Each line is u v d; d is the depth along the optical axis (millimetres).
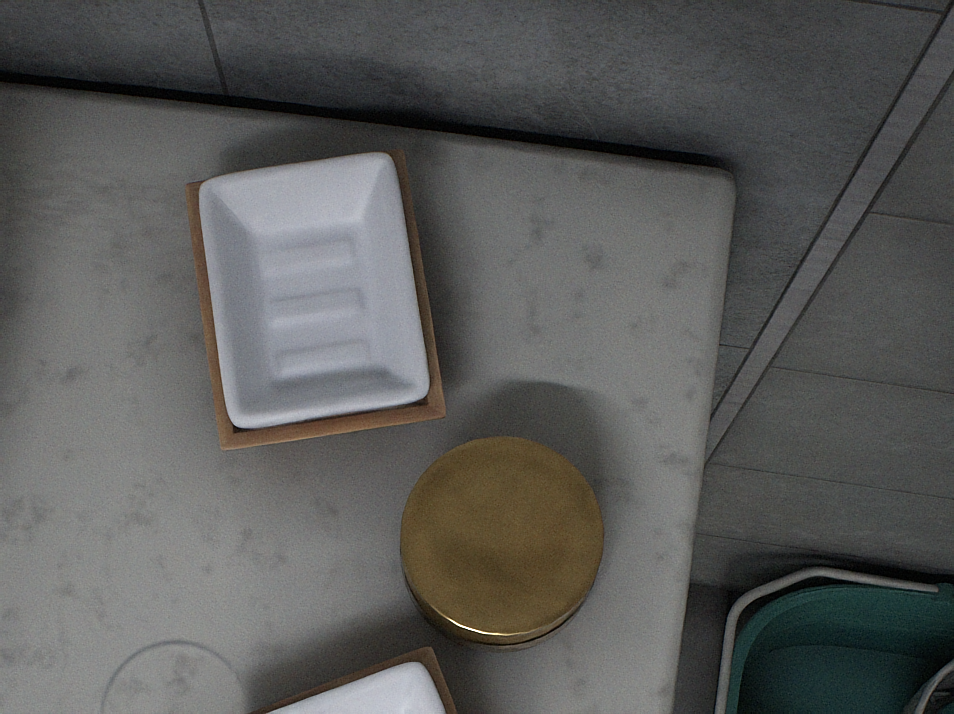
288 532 707
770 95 673
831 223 790
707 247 714
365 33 676
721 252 715
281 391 690
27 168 736
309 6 661
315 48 696
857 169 729
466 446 657
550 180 722
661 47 649
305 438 674
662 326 710
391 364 681
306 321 694
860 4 592
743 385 1057
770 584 1496
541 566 649
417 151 727
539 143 754
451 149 726
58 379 722
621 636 693
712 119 702
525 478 655
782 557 1566
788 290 884
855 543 1463
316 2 656
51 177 735
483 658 695
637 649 692
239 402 664
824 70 645
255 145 732
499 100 718
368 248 694
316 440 712
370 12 658
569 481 654
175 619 704
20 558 712
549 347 712
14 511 715
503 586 649
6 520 714
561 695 691
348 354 688
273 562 706
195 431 715
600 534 649
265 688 698
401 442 710
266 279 698
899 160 726
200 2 670
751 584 1716
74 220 731
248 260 696
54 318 726
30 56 742
